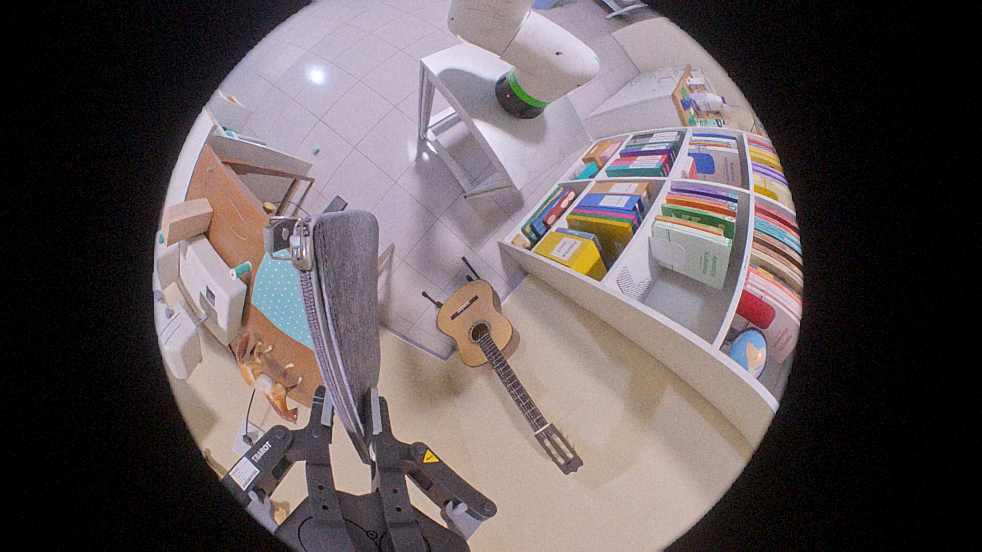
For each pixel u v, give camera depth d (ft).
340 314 0.246
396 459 0.220
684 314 1.450
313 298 0.174
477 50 0.954
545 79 0.780
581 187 3.016
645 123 2.101
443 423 2.697
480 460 2.219
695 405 0.894
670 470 0.665
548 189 3.760
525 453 1.915
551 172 3.633
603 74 2.803
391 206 3.062
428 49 1.962
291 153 2.046
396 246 3.347
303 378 1.185
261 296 0.869
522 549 0.824
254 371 0.706
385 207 3.036
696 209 1.111
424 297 3.874
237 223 0.640
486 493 1.751
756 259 0.454
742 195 0.579
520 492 1.534
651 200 1.919
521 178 1.544
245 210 0.645
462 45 0.902
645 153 2.044
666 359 1.266
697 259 1.172
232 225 0.622
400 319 3.894
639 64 2.465
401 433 2.006
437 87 1.150
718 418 0.583
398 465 0.211
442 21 1.618
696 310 1.338
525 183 1.571
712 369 0.614
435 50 2.007
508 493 1.602
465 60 0.987
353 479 1.049
